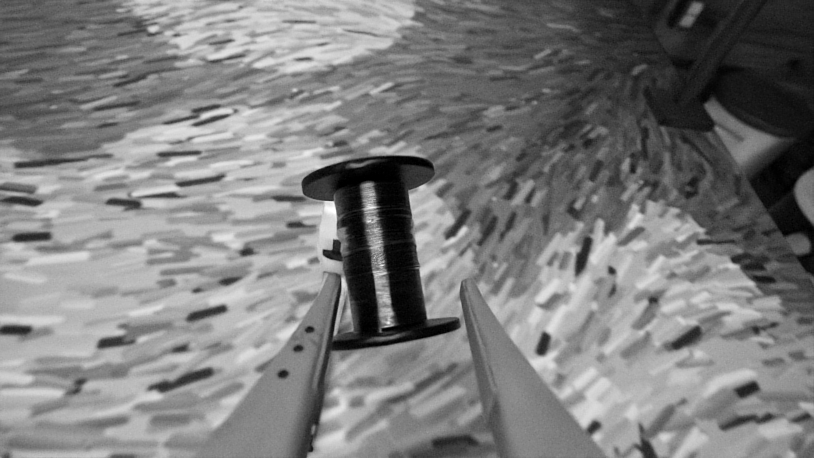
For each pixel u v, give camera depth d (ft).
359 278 0.520
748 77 4.729
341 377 0.908
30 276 0.947
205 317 0.946
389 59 1.647
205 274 1.008
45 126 1.214
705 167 1.512
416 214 1.204
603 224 1.278
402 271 0.519
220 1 1.735
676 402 0.975
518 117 1.537
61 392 0.819
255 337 0.935
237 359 0.902
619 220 1.297
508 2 2.081
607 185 1.384
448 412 0.895
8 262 0.960
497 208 1.259
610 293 1.132
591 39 1.969
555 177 1.374
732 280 1.216
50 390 0.819
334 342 0.491
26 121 1.215
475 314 0.481
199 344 0.909
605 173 1.418
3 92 1.271
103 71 1.387
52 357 0.854
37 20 1.501
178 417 0.822
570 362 0.999
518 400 0.365
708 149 1.579
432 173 0.562
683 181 1.449
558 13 2.084
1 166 1.112
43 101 1.271
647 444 0.910
